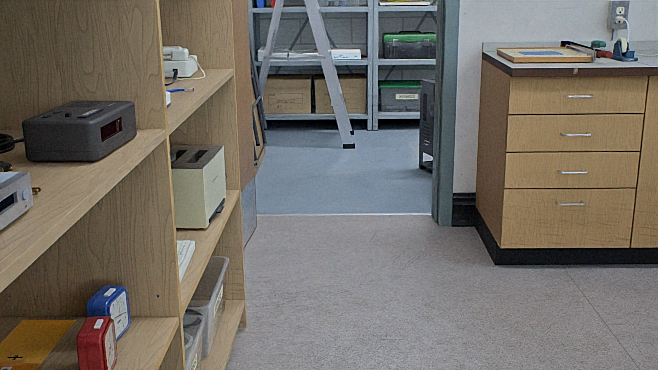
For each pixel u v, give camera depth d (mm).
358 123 5754
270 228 3404
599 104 2681
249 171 3210
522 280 2798
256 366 2207
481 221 3226
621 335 2367
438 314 2528
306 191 3973
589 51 2797
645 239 2823
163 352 1337
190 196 1920
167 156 1372
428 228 3379
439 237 3262
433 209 3500
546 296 2658
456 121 3278
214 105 2244
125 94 1341
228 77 2111
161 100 1343
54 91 1341
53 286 1450
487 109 3076
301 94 5490
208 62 2208
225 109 2247
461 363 2210
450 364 2205
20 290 1453
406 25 5707
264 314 2544
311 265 2966
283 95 5494
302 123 5780
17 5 1299
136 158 1165
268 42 4795
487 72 3071
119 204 1400
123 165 1097
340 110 4874
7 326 1427
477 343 2327
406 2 5330
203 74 2088
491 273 2866
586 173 2718
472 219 3389
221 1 2157
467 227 3386
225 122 2258
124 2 1295
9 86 1340
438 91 3291
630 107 2682
